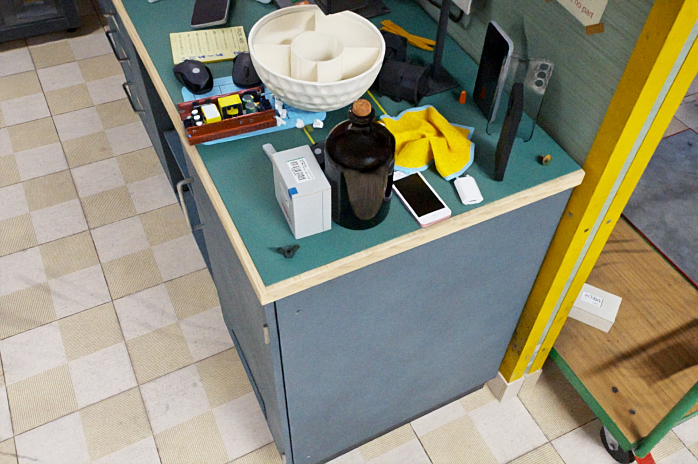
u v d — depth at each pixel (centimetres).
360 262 100.2
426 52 132.8
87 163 230.9
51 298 194.8
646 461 157.7
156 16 138.4
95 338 186.4
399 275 110.5
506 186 109.1
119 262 203.6
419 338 132.4
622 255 185.7
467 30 132.7
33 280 198.8
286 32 122.4
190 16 138.8
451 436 170.0
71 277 199.7
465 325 138.2
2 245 207.0
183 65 122.2
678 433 172.5
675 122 251.1
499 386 172.8
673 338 168.9
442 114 120.6
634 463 167.1
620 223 193.4
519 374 167.2
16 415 172.0
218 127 112.5
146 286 198.0
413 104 122.3
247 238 100.7
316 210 97.5
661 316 173.0
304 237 101.1
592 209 118.1
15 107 248.5
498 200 107.4
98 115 247.1
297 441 141.5
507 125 103.0
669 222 194.0
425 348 137.3
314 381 124.7
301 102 110.9
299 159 98.4
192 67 121.1
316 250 99.5
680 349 166.9
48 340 185.9
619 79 100.5
